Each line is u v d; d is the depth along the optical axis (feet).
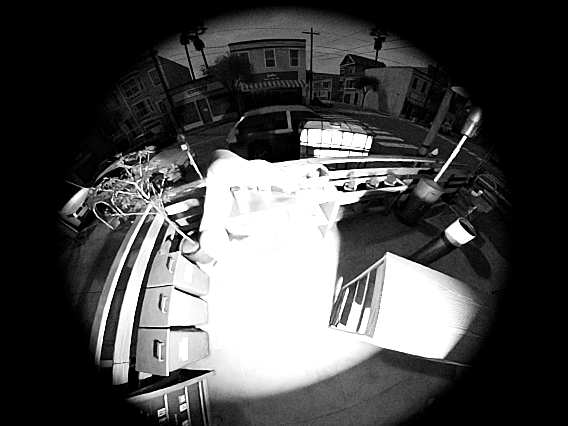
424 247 4.070
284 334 4.068
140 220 3.552
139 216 3.690
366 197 5.236
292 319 4.363
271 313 4.526
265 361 3.544
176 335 2.631
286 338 3.988
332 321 4.141
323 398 2.710
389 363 3.045
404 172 5.913
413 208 5.703
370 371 3.019
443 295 1.613
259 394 2.880
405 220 6.424
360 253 5.712
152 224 4.210
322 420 2.263
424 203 5.099
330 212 4.675
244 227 4.081
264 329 4.194
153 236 4.179
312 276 5.282
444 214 6.564
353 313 3.052
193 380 2.467
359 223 6.739
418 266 2.019
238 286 2.959
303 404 2.644
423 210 5.377
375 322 1.657
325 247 6.035
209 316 4.462
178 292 3.303
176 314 2.928
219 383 3.039
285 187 2.629
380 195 5.307
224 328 4.211
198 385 2.506
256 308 4.652
